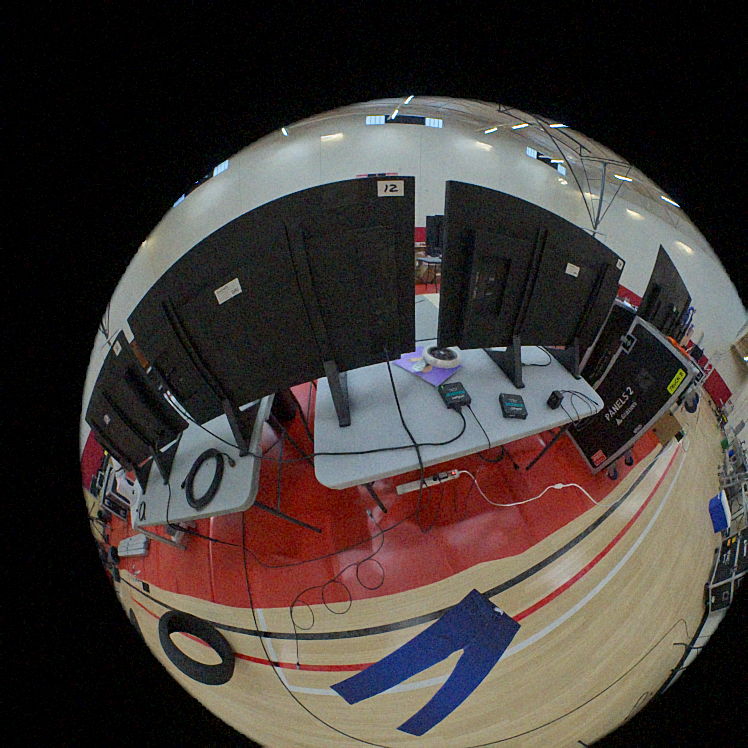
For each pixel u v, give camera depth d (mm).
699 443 1555
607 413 1072
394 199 240
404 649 710
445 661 669
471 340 626
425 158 3916
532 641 696
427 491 1243
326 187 162
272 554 944
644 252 4281
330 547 1021
